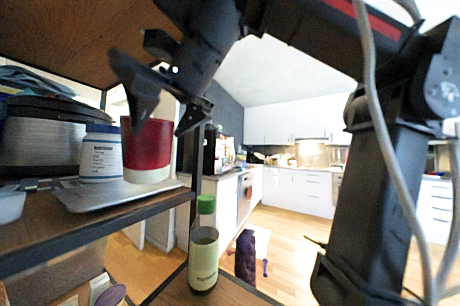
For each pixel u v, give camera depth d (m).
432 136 0.143
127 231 1.625
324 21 0.147
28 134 0.401
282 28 0.171
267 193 2.826
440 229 1.703
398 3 0.146
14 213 0.194
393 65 0.156
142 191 0.267
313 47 0.176
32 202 0.234
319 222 2.179
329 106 2.597
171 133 0.226
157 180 0.221
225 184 1.356
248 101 3.079
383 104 0.157
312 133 2.707
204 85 0.176
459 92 0.130
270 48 1.530
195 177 0.345
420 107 0.132
